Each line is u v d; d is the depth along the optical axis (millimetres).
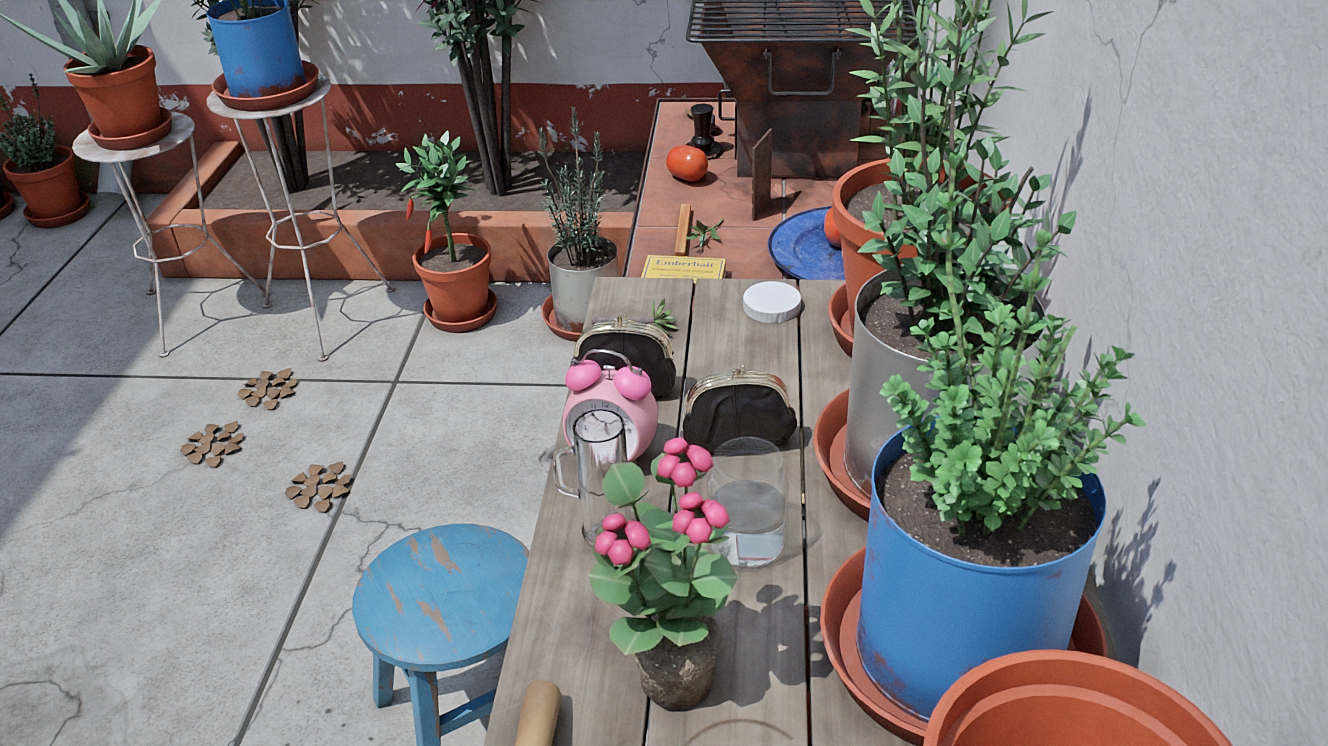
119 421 2375
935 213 910
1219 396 742
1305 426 623
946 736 663
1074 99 1105
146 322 2674
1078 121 1090
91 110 2325
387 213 2727
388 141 3054
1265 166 680
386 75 2939
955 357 725
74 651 1884
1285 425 647
